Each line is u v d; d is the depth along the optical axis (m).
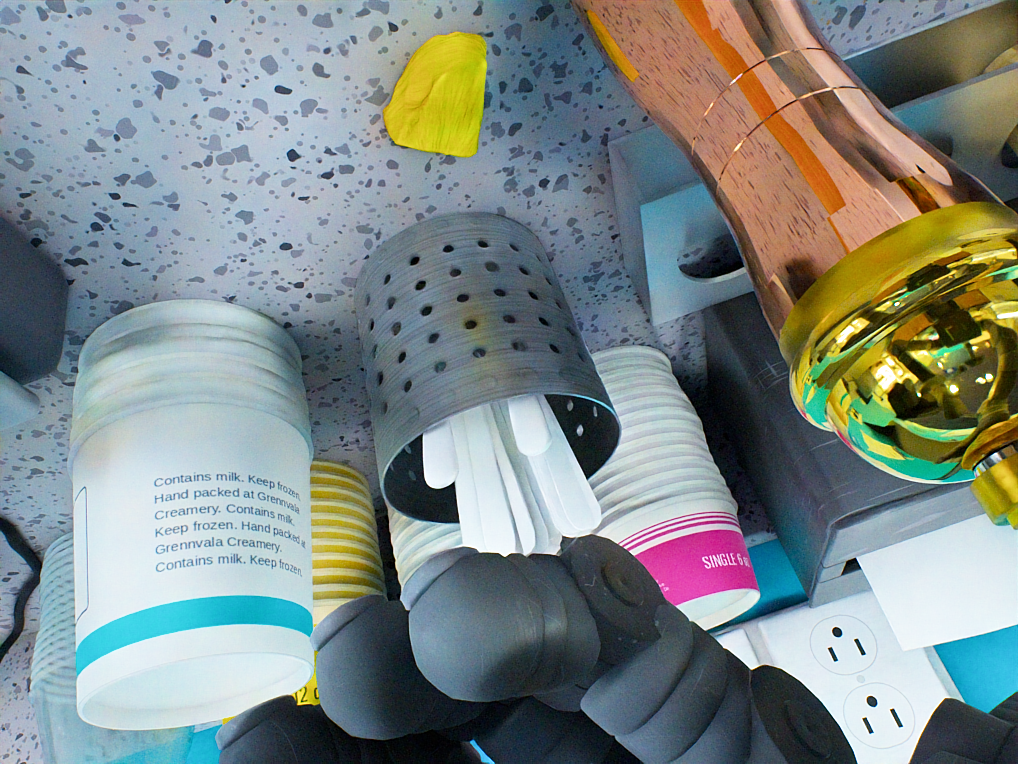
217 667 0.275
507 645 0.070
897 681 0.413
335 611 0.083
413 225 0.316
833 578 0.382
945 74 0.322
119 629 0.249
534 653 0.072
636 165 0.319
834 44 0.298
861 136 0.134
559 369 0.274
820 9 0.283
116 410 0.293
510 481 0.310
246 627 0.256
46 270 0.260
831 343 0.122
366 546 0.437
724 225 0.366
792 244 0.133
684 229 0.304
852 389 0.122
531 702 0.089
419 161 0.293
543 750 0.089
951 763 0.062
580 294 0.386
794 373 0.132
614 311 0.405
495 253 0.305
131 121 0.251
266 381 0.320
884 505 0.314
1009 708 0.078
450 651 0.069
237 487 0.281
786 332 0.136
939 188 0.123
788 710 0.082
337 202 0.299
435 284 0.294
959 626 0.350
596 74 0.281
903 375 0.115
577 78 0.281
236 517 0.274
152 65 0.237
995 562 0.356
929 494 0.311
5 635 0.536
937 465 0.120
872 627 0.429
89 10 0.220
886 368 0.117
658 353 0.445
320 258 0.321
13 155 0.250
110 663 0.245
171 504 0.269
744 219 0.148
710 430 0.503
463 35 0.248
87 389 0.303
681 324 0.432
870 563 0.368
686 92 0.165
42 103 0.238
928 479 0.125
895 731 0.401
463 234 0.309
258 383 0.311
